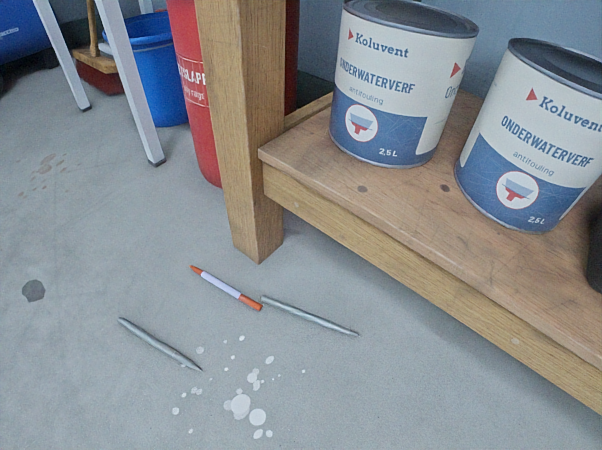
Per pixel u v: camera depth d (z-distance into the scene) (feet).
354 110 1.149
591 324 0.839
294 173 1.240
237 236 1.850
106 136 2.735
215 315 1.690
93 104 3.145
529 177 0.921
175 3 1.386
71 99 3.237
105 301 1.692
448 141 1.428
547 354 0.935
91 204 2.170
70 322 1.591
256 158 1.338
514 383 1.487
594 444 1.272
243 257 1.940
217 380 1.471
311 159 1.267
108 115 2.984
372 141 1.190
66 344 1.510
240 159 1.339
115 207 2.159
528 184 0.938
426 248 1.019
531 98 0.800
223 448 1.277
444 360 1.574
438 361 1.571
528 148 0.874
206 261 1.908
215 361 1.531
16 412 1.266
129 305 1.689
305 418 1.381
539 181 0.909
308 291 1.813
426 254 1.034
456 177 1.236
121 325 1.610
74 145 2.643
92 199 2.203
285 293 1.798
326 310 1.742
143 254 1.915
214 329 1.638
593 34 1.334
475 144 1.080
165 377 1.459
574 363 0.875
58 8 3.946
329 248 2.015
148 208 2.164
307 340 1.628
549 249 1.031
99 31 4.570
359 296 1.806
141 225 2.063
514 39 0.922
